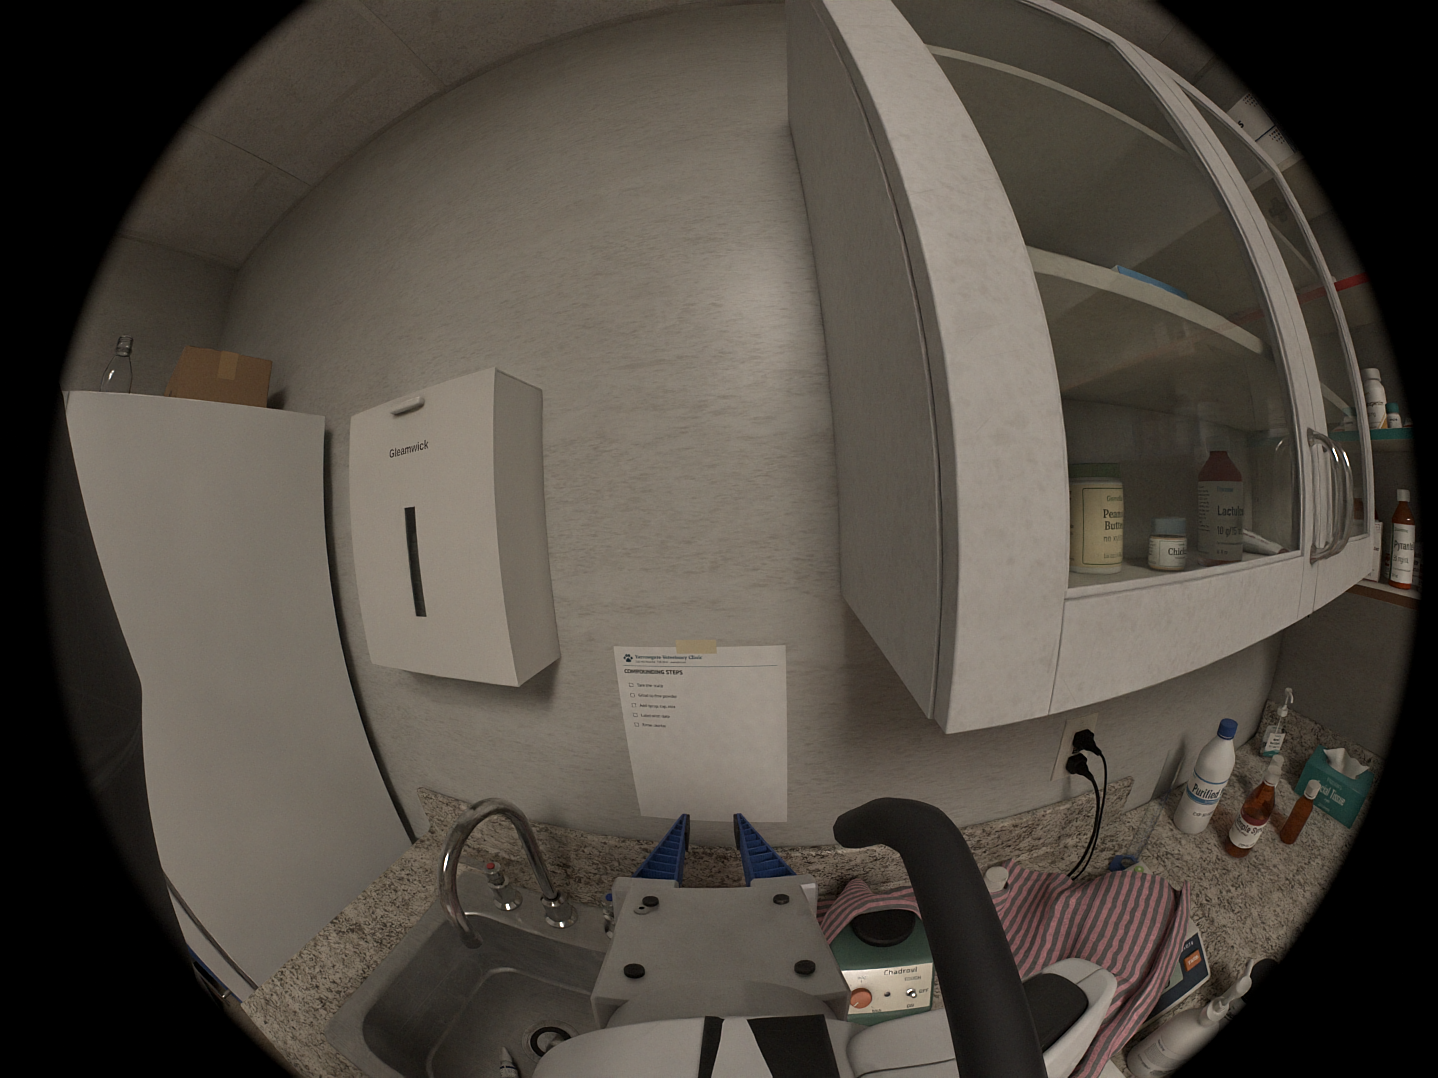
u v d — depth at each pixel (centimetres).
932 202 14.0
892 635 25.4
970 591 15.5
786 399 47.6
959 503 15.3
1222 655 13.7
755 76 42.2
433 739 58.4
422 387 52.7
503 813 38.8
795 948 8.9
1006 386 14.6
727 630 50.7
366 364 53.8
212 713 24.9
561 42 43.5
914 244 15.1
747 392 48.0
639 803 54.5
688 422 49.0
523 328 50.1
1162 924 16.3
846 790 51.1
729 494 49.3
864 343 27.3
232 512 33.5
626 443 50.0
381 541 43.4
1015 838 46.7
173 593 21.4
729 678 51.1
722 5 39.1
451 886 26.5
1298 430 10.9
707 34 41.3
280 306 56.9
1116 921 21.6
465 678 43.5
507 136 47.4
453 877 27.2
